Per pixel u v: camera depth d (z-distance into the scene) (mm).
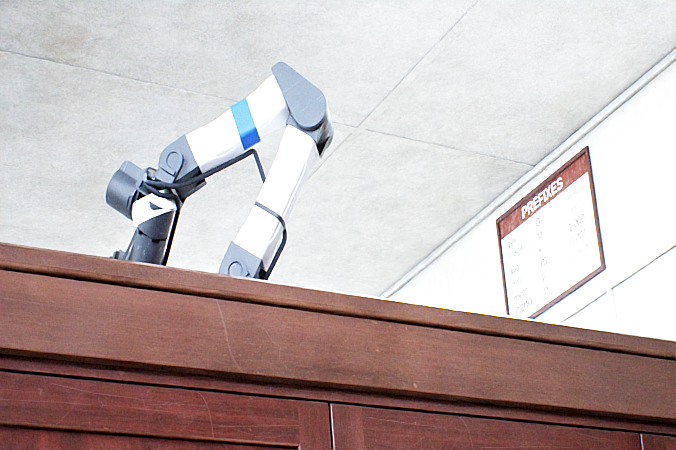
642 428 2410
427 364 2181
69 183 6759
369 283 8199
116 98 6155
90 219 7104
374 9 5798
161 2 5584
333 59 6088
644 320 6386
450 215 7547
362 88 6322
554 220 7017
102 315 1911
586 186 6825
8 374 1835
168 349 1949
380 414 2130
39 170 6618
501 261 7359
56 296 1884
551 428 2302
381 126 6637
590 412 2344
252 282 2047
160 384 1948
